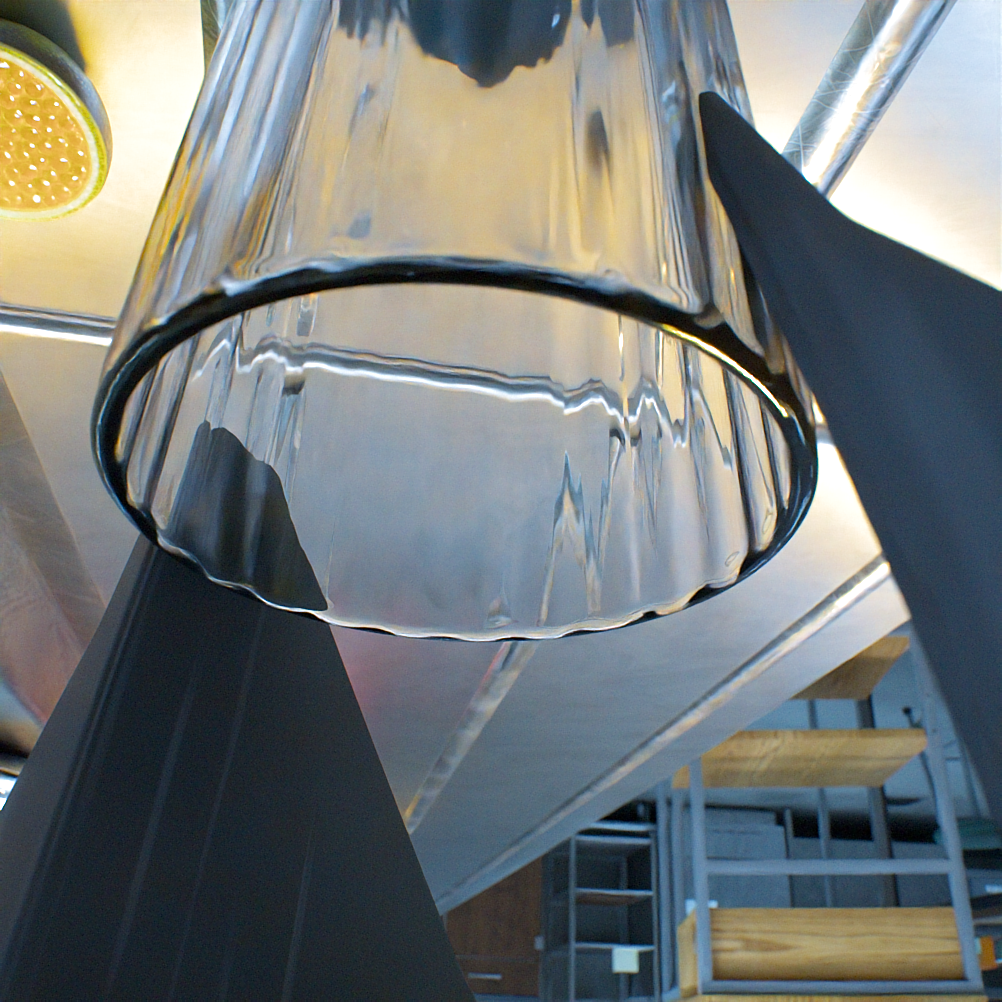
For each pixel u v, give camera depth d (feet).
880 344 0.165
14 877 0.251
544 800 2.157
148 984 0.256
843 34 0.476
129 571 0.321
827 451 0.829
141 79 0.519
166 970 0.263
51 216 0.547
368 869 0.344
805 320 0.181
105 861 0.261
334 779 0.348
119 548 1.069
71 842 0.254
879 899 14.135
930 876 14.610
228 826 0.301
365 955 0.327
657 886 14.297
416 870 0.365
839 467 0.852
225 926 0.285
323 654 0.369
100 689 0.285
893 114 0.518
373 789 0.363
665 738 1.627
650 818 15.059
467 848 2.820
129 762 0.280
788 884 14.179
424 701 1.521
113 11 0.481
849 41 0.478
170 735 0.296
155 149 0.564
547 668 1.356
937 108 0.512
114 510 0.987
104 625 0.308
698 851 5.576
